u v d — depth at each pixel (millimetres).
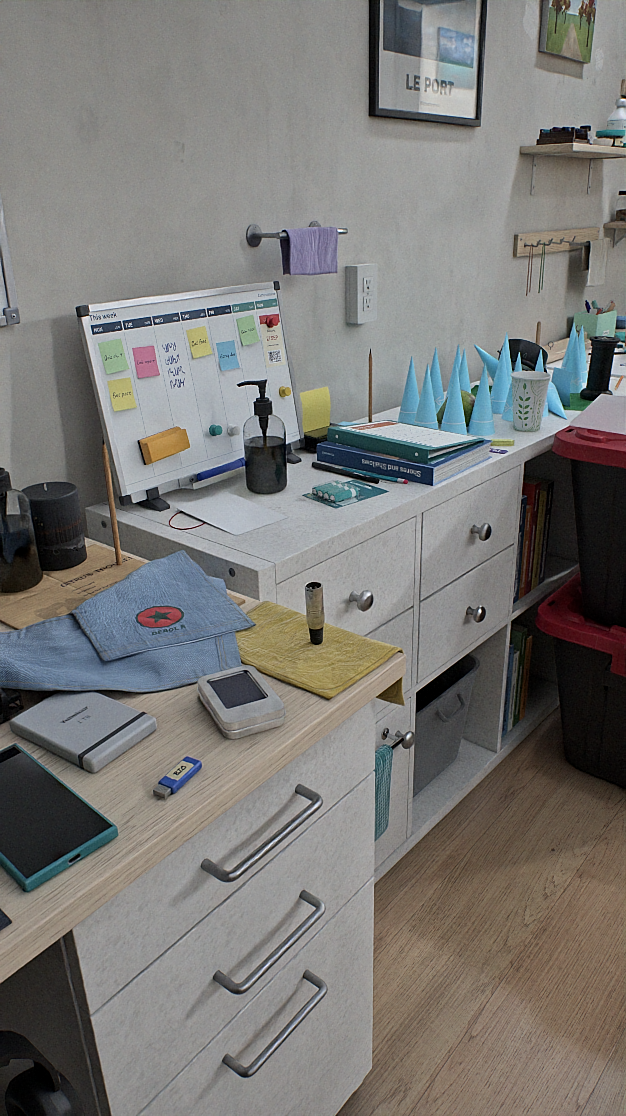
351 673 820
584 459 1484
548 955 1369
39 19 1080
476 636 1592
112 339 1206
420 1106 1143
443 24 1747
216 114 1347
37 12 1076
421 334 1987
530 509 1685
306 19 1450
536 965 1352
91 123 1177
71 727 728
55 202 1164
